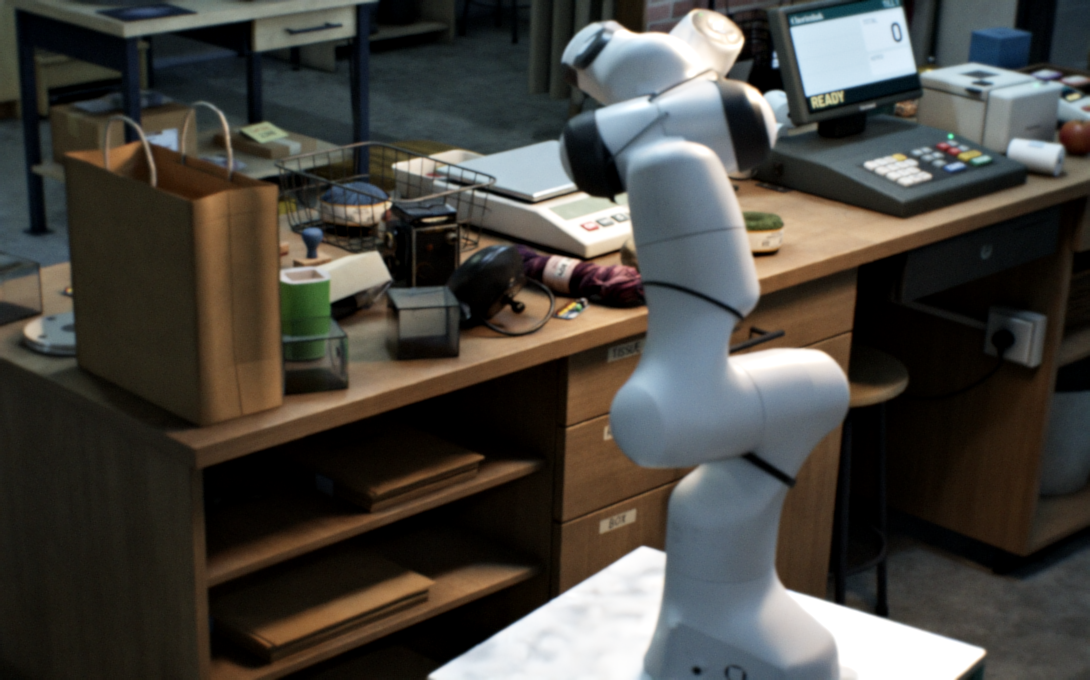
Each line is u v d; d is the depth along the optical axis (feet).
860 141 11.279
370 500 8.683
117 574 8.437
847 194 10.801
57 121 18.590
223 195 7.591
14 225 19.201
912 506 13.094
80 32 17.585
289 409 8.016
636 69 7.271
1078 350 12.346
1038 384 12.171
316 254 9.578
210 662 8.585
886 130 11.511
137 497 8.158
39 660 9.130
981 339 12.368
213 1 17.950
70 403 8.184
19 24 18.187
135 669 8.549
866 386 11.213
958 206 10.853
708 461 6.798
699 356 6.716
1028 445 12.340
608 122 7.108
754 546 6.973
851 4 11.194
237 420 7.900
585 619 7.630
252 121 20.269
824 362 6.971
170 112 18.574
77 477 8.447
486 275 8.772
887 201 10.633
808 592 10.938
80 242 8.117
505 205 10.039
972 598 12.583
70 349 8.487
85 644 8.792
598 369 9.180
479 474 9.108
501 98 24.299
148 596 8.310
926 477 12.950
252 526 8.560
